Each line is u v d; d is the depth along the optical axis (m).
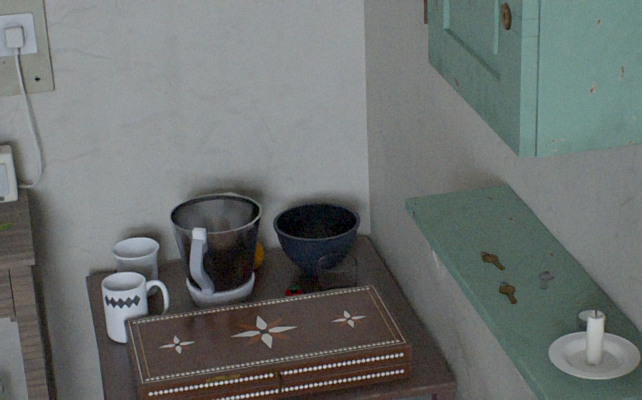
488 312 1.843
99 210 3.034
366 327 2.640
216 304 2.849
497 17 1.664
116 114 2.957
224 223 2.933
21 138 2.929
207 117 3.007
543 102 1.614
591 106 1.631
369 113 3.064
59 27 2.855
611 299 1.866
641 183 1.725
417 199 2.172
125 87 2.938
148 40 2.909
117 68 2.918
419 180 2.732
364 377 2.583
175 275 3.016
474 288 1.904
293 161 3.095
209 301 2.847
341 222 3.039
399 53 2.755
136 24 2.890
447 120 2.495
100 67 2.908
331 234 3.052
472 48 1.779
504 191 2.187
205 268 2.805
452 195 2.181
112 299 2.716
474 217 2.106
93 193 3.015
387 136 2.934
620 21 1.596
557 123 1.629
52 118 2.928
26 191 2.903
